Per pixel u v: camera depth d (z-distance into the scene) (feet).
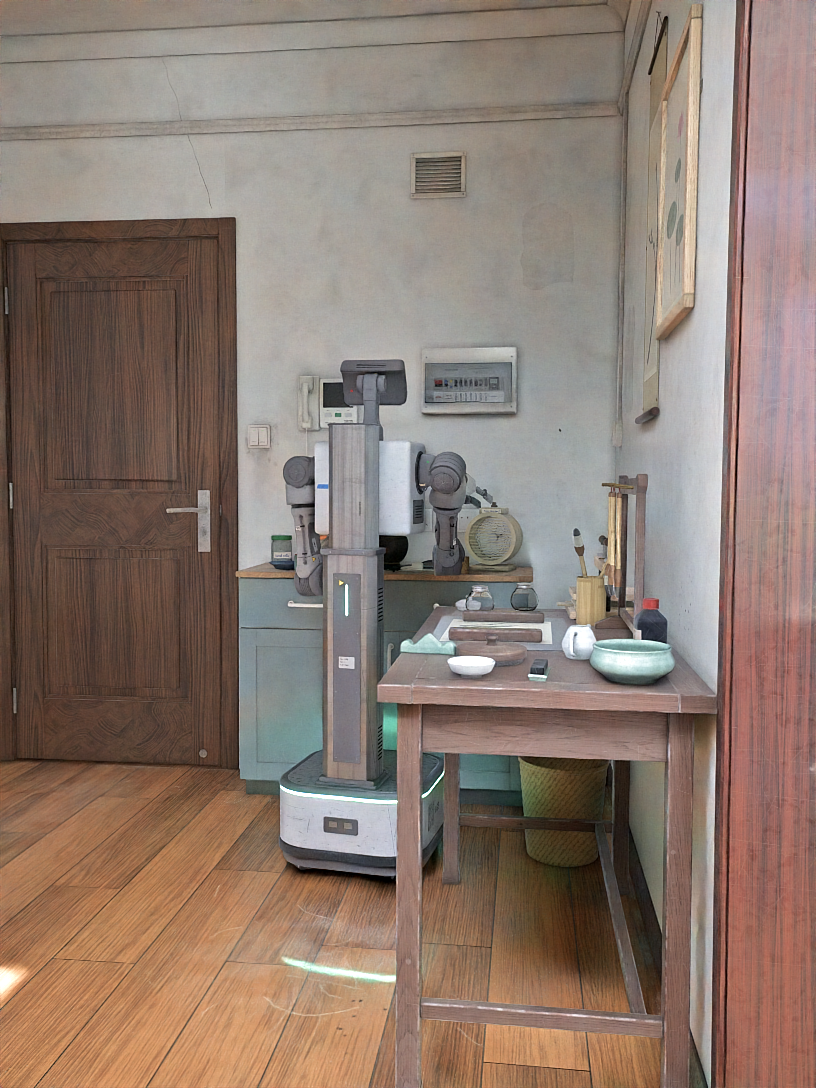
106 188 11.805
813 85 4.551
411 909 5.422
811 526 4.663
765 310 4.634
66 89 11.796
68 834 9.772
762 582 4.707
